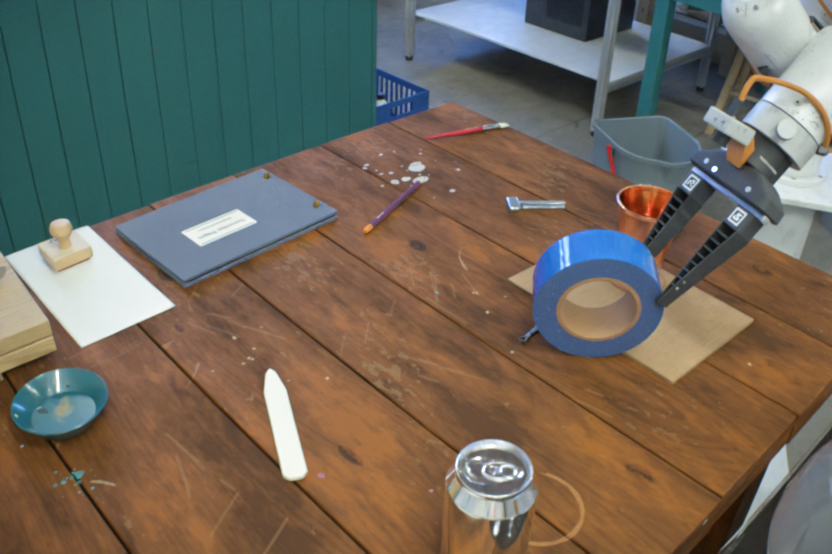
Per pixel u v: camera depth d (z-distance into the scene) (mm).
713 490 708
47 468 691
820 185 1288
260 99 2456
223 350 840
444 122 1342
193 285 932
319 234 1036
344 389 800
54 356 817
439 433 756
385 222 1067
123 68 2095
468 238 1043
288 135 2596
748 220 749
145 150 2253
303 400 784
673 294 790
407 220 1074
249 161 2532
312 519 666
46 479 681
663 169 2491
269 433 745
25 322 780
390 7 4605
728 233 780
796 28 758
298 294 927
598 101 3157
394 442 744
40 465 694
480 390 807
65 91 2008
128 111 2162
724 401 806
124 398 772
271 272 961
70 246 948
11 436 720
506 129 1330
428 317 902
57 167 2084
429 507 682
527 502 546
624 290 952
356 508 678
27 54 1895
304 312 900
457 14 3763
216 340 852
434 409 782
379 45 4039
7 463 692
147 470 699
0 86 1881
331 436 746
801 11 760
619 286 955
